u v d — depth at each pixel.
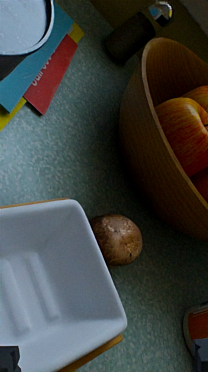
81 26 0.507
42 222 0.270
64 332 0.259
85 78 0.463
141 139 0.382
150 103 0.367
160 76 0.495
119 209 0.406
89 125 0.430
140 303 0.369
